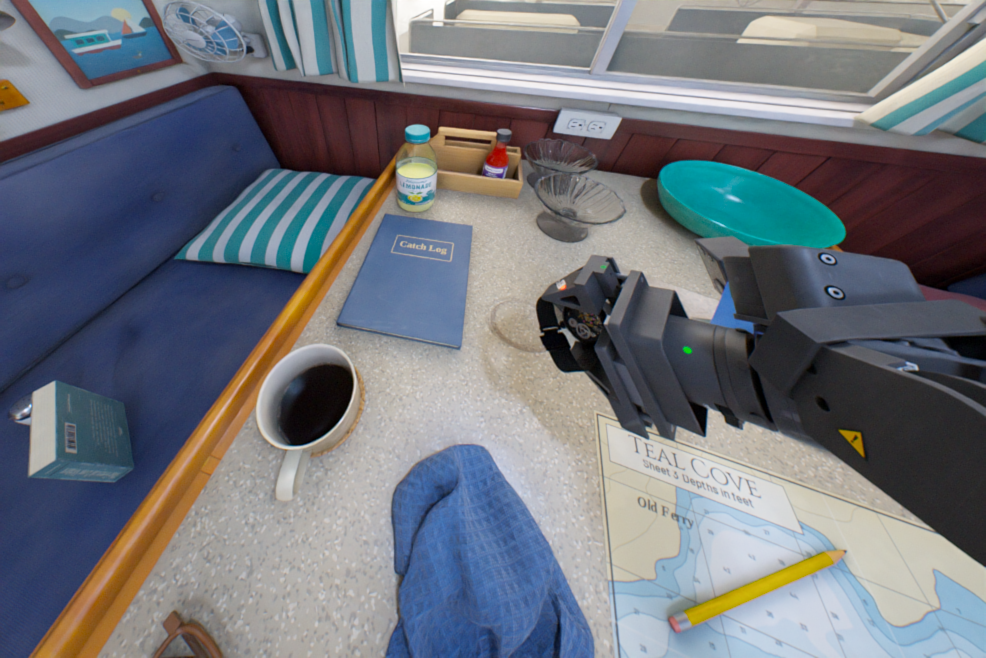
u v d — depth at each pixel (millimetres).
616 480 300
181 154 744
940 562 261
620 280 260
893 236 694
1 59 525
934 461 104
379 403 350
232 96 875
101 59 646
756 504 288
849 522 280
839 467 311
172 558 257
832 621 237
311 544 264
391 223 572
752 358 165
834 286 164
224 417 320
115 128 651
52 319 559
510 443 322
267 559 257
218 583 247
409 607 227
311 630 230
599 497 290
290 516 277
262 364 366
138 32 699
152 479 441
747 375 176
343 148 975
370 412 342
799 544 268
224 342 599
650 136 690
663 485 298
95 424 431
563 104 693
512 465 308
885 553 265
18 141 560
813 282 167
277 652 223
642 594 246
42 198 532
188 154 760
